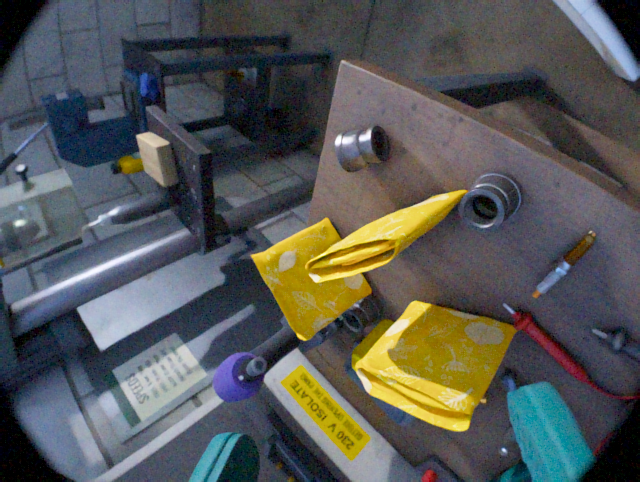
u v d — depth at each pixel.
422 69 1.108
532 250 0.266
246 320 0.868
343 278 0.407
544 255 0.260
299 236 0.401
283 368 0.642
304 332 0.355
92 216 1.045
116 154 1.068
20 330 0.549
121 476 0.437
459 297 0.340
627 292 0.218
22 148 0.898
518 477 0.328
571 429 0.055
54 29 1.363
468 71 1.001
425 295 0.373
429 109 0.285
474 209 0.266
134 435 0.603
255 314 0.887
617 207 0.207
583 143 0.700
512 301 0.297
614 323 0.233
